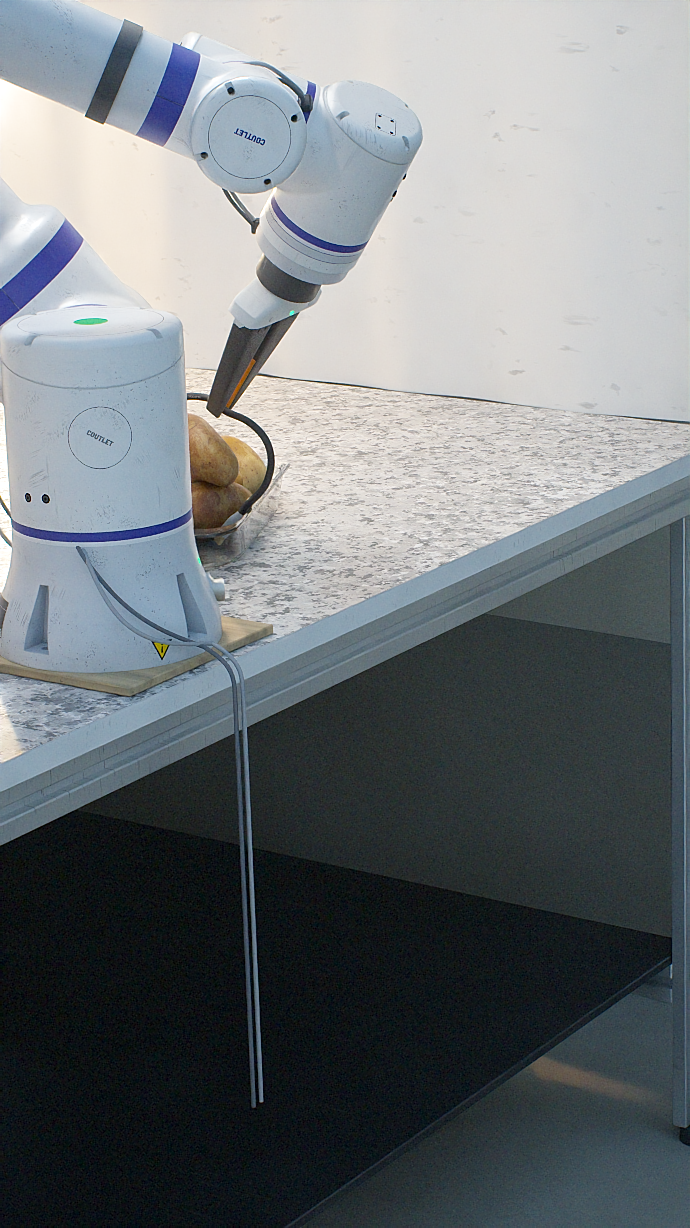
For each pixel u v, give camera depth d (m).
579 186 3.533
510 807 4.320
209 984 3.617
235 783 4.599
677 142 3.461
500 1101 3.843
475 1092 3.318
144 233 3.905
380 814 4.456
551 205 3.560
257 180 2.666
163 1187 3.132
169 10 3.795
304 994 3.581
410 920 3.783
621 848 4.230
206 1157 3.192
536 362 3.625
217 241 3.848
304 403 3.699
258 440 3.526
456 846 4.392
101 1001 3.581
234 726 2.695
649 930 4.238
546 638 4.214
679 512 3.417
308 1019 3.513
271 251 2.894
